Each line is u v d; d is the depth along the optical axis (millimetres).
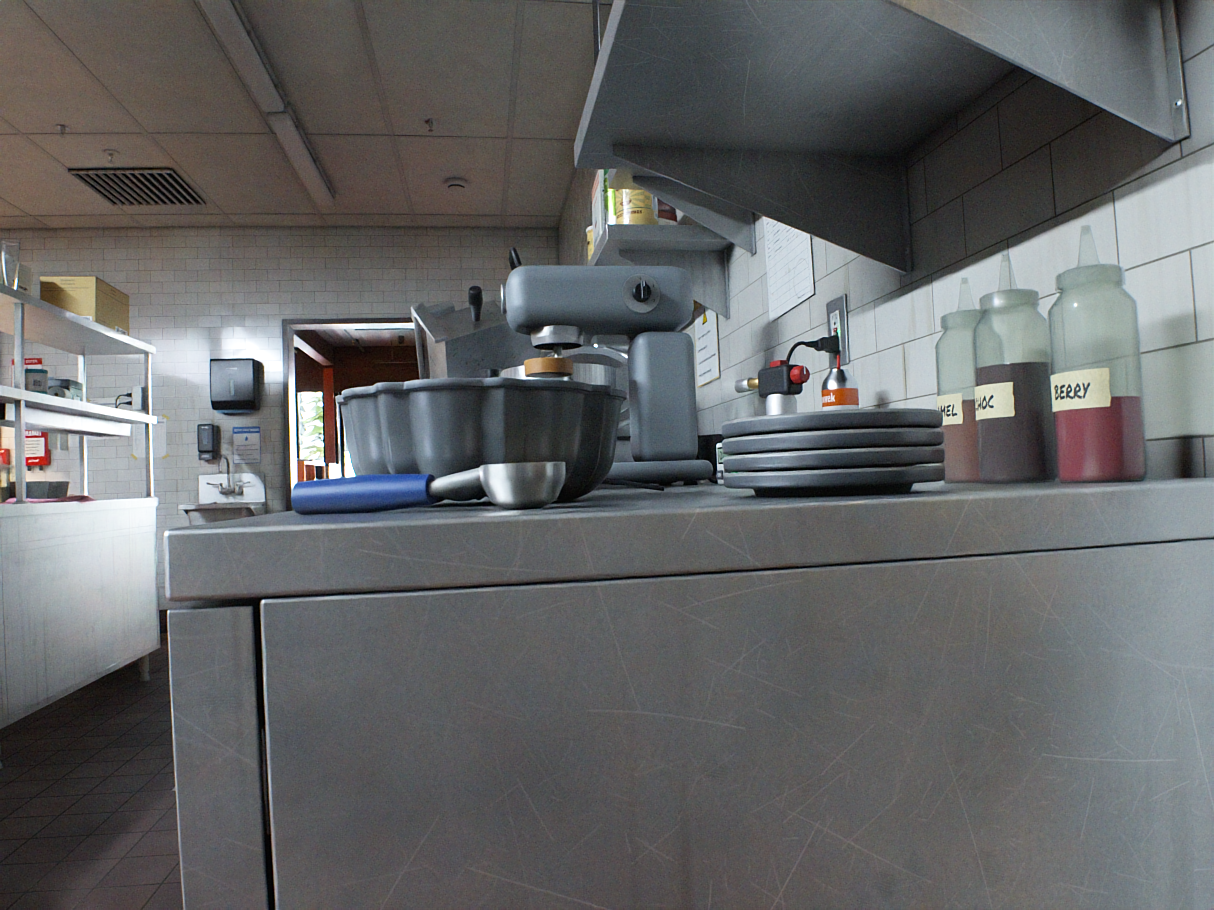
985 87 867
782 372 1005
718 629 459
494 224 5458
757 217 1633
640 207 1790
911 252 1051
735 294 1793
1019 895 487
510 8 2921
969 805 483
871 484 521
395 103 3632
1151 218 663
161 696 3477
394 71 3342
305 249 5298
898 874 474
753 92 871
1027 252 825
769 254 1564
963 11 599
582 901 441
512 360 1861
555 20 3015
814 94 879
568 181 4715
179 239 5161
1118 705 504
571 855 441
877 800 473
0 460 4884
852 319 1233
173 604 5086
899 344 1096
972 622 487
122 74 3208
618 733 447
